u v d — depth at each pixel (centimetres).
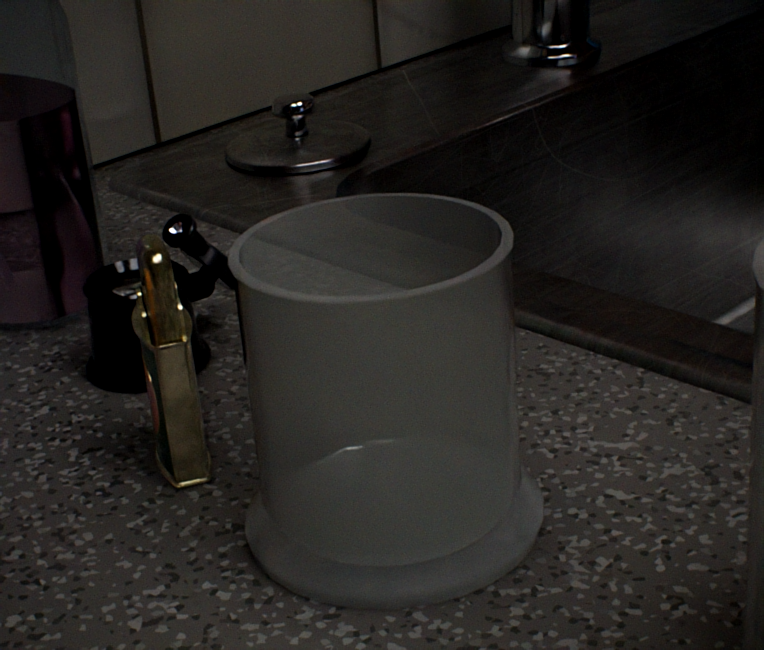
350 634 33.9
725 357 44.5
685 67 79.0
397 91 74.5
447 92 73.5
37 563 37.7
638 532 36.8
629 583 34.8
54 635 34.8
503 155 70.1
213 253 47.3
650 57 76.9
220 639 34.1
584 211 75.3
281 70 73.9
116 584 36.6
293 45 74.0
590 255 76.3
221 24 70.5
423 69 77.4
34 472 42.1
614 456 40.2
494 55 79.3
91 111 66.5
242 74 72.2
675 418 41.9
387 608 34.7
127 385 46.1
